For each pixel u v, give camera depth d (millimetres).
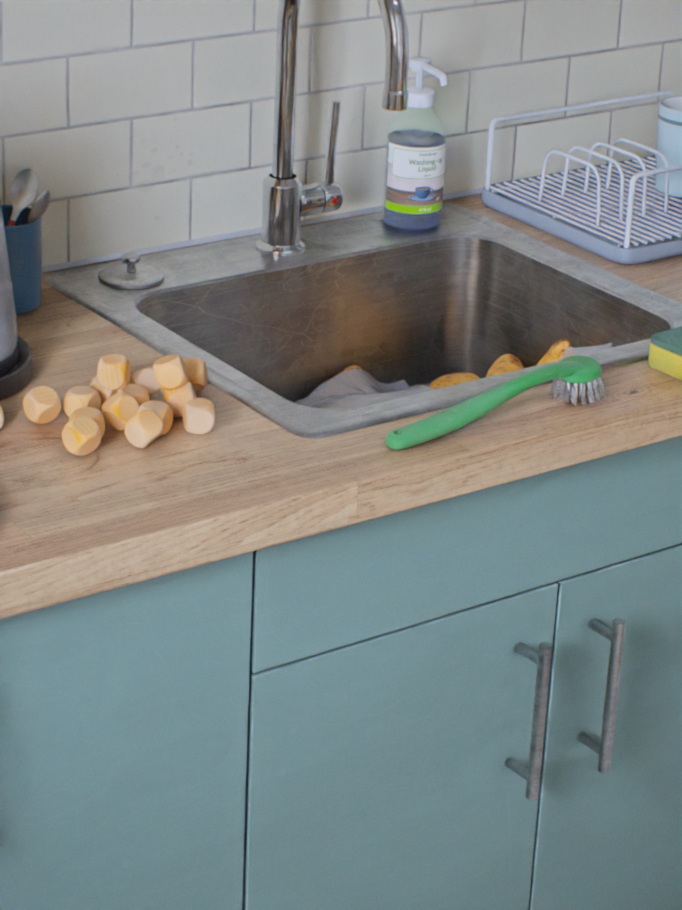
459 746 2241
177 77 2446
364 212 2656
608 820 2418
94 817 2000
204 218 2531
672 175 2682
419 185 2575
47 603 1837
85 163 2418
